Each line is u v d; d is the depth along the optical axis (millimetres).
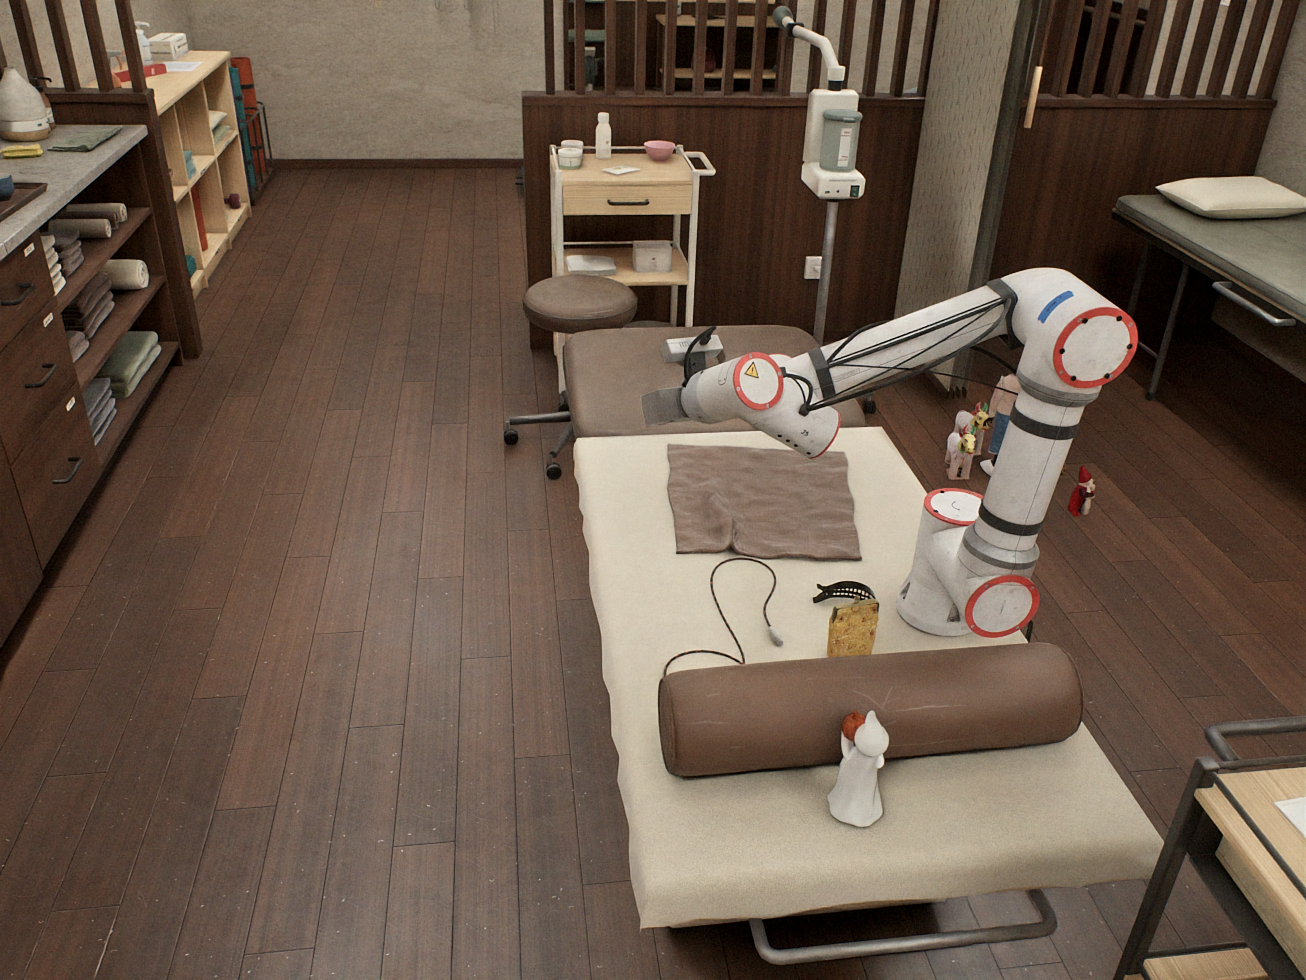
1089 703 2559
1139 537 3202
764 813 1492
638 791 1519
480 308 4615
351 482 3331
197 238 4612
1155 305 4538
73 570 2890
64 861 2074
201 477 3329
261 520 3130
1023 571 1633
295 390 3873
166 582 2857
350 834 2152
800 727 1493
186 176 4482
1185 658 2717
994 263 4339
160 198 3774
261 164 6206
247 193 5547
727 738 1479
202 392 3836
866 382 1620
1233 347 4464
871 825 1478
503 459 3486
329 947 1931
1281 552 3156
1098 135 4133
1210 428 3844
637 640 1808
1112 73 4055
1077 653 2721
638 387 2669
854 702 1508
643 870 1406
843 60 3876
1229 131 4199
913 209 4110
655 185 3440
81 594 2800
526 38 6282
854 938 1982
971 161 3589
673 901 1382
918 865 1423
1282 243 3580
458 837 2154
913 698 1521
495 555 3014
